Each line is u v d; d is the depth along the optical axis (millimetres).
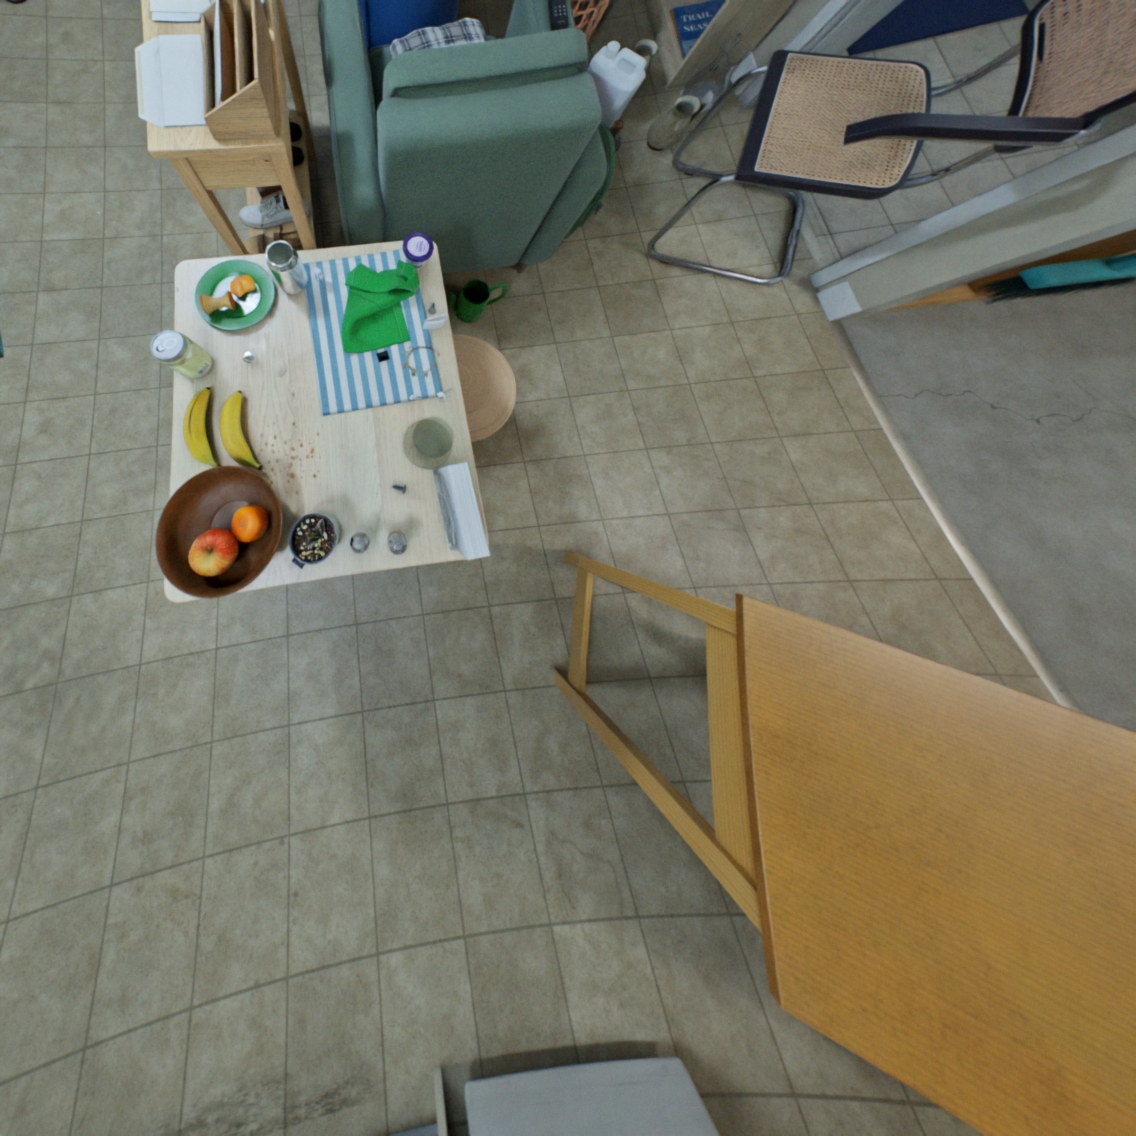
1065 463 1562
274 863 1248
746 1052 1192
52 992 1205
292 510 784
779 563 1460
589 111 997
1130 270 1320
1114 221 1199
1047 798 702
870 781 697
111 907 1235
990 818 693
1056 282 1315
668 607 1417
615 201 1850
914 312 1704
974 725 719
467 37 1390
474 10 2138
